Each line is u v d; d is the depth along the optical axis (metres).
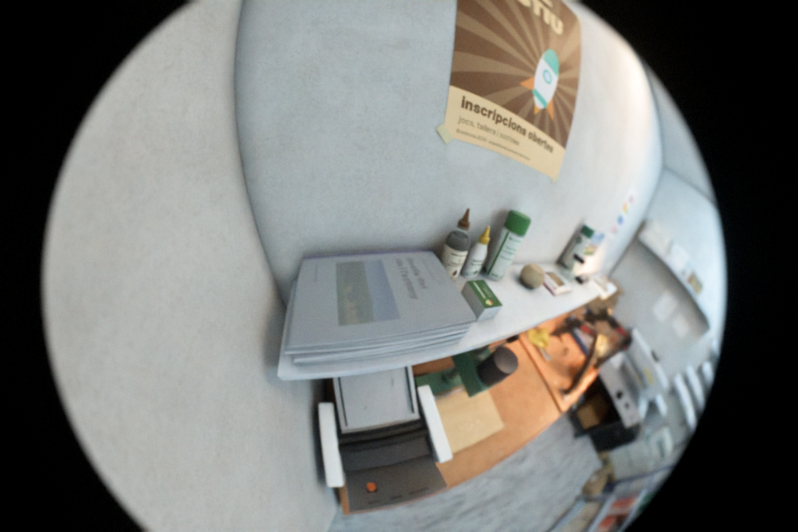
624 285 1.000
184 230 0.118
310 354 0.236
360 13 0.081
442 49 0.138
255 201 0.268
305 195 0.290
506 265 0.428
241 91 0.132
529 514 0.502
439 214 0.375
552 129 0.237
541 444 1.039
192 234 0.131
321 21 0.082
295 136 0.215
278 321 0.396
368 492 0.312
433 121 0.238
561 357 0.925
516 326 0.350
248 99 0.146
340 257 0.367
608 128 0.186
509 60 0.136
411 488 0.324
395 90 0.193
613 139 0.209
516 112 0.219
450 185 0.331
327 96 0.183
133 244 0.056
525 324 0.355
